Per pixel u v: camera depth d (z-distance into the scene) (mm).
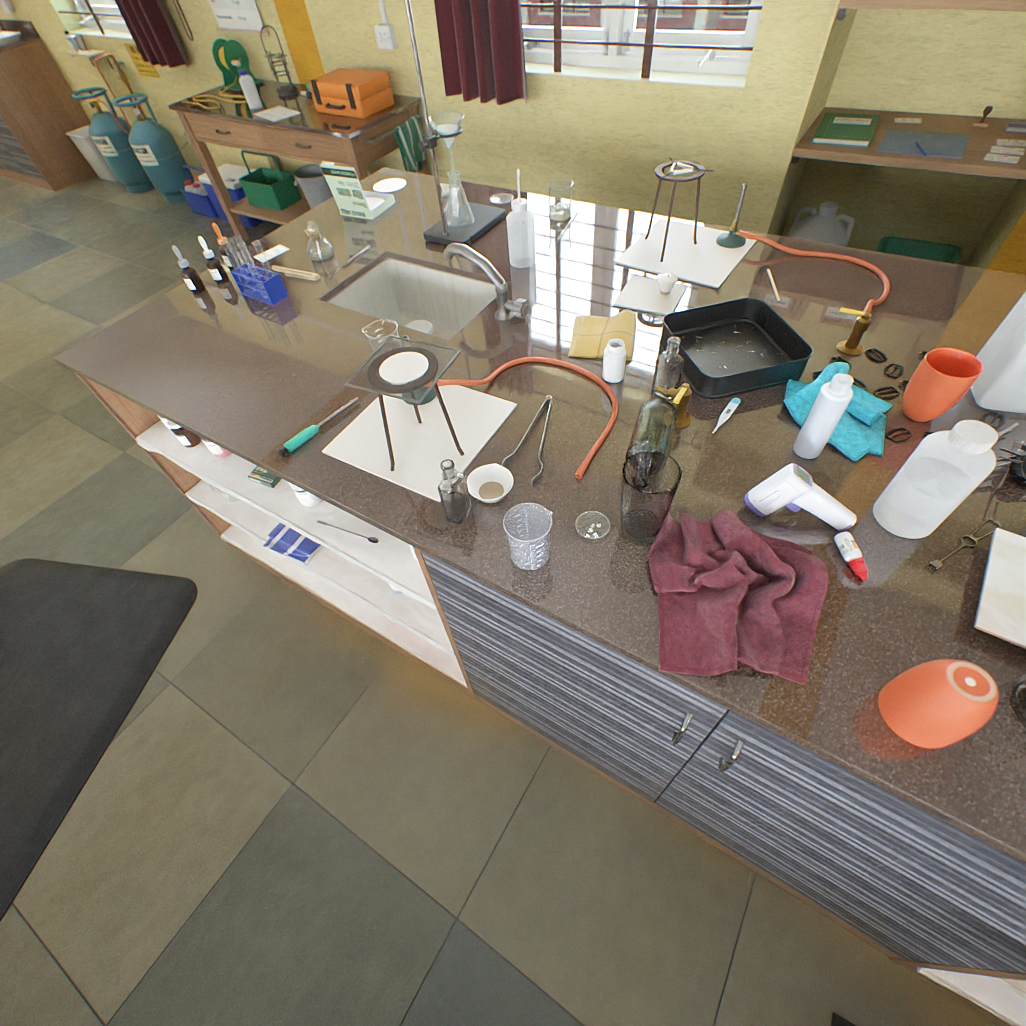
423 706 1664
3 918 1412
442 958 1284
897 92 2342
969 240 2558
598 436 1064
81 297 3498
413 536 947
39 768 1628
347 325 1388
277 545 1648
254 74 3444
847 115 2345
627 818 1432
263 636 1858
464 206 1728
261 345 1363
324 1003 1253
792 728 702
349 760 1581
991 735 680
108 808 1554
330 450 1092
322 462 1081
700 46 2172
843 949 1240
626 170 2638
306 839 1462
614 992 1224
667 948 1263
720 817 1162
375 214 1782
